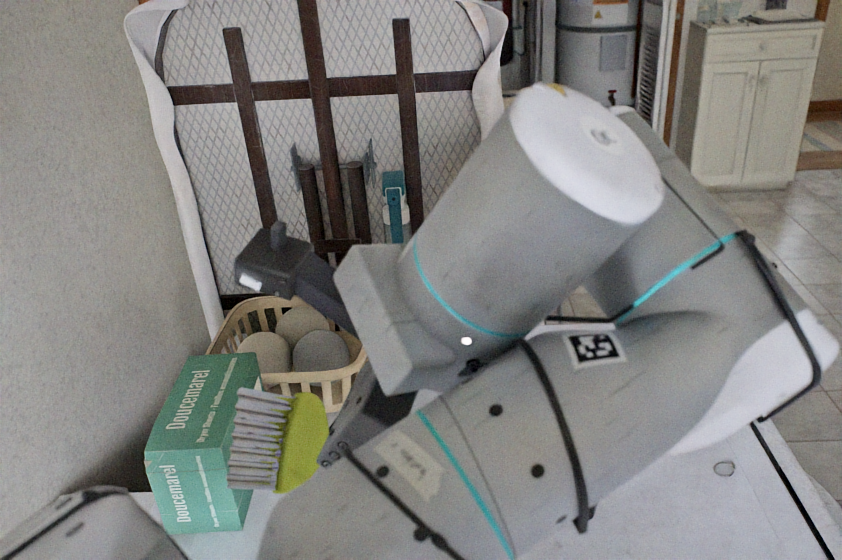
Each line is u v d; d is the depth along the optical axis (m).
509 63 4.808
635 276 0.433
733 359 0.405
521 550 0.400
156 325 1.100
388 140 0.968
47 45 0.835
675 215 0.429
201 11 0.879
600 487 0.401
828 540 0.679
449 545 0.375
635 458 0.403
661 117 3.903
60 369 0.834
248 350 0.903
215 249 1.059
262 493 0.776
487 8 0.853
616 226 0.368
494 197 0.377
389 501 0.377
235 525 0.726
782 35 3.590
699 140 3.859
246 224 1.038
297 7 0.877
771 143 3.870
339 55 0.906
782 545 0.678
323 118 0.895
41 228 0.808
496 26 0.866
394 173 0.880
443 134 0.963
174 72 0.921
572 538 0.698
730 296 0.411
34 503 0.774
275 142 0.971
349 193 1.009
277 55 0.909
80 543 0.318
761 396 0.400
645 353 0.403
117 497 0.351
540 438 0.385
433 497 0.376
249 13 0.880
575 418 0.389
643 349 0.405
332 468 0.411
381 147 0.973
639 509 0.726
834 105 5.350
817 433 2.245
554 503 0.390
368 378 0.523
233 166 0.989
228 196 1.013
